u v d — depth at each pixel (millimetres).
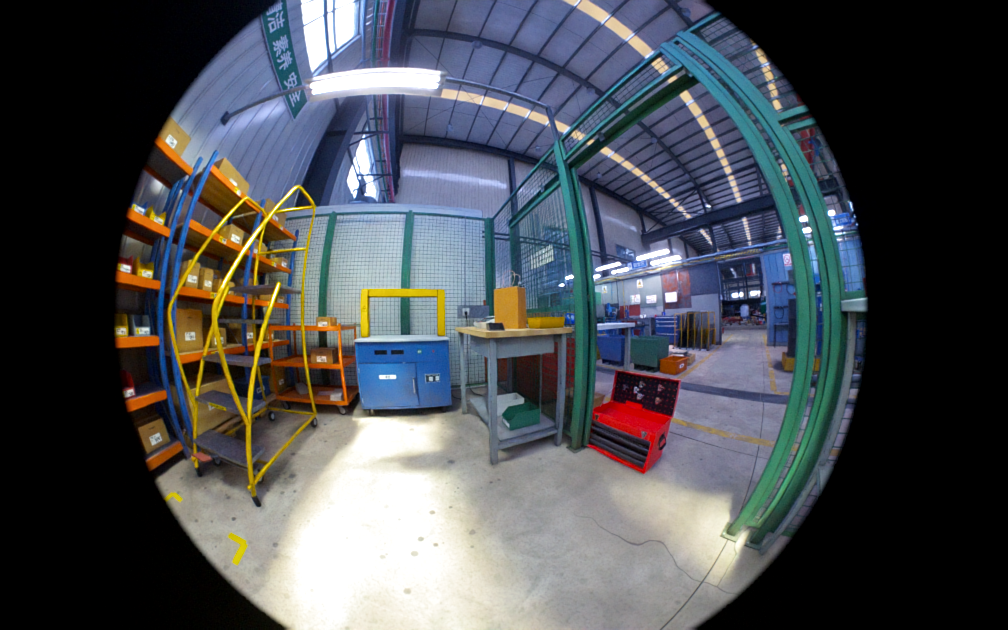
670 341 4829
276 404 1344
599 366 3577
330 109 2127
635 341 3066
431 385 1882
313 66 923
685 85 306
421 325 2608
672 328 4782
